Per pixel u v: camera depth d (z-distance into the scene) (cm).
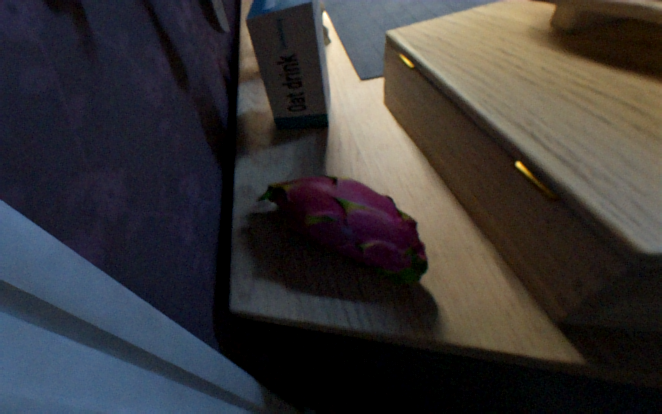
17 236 9.7
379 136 35.8
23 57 15.4
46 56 16.8
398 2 54.0
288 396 57.0
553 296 19.1
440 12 47.1
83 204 17.3
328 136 39.0
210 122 44.3
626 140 16.5
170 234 26.2
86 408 11.7
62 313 11.2
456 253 24.6
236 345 36.1
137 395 15.4
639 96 17.7
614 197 15.0
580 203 15.5
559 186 16.4
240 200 37.5
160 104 29.5
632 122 16.9
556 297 18.9
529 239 19.8
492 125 20.3
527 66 22.3
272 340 39.0
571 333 19.1
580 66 20.6
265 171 39.2
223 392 23.6
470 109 22.1
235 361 34.8
